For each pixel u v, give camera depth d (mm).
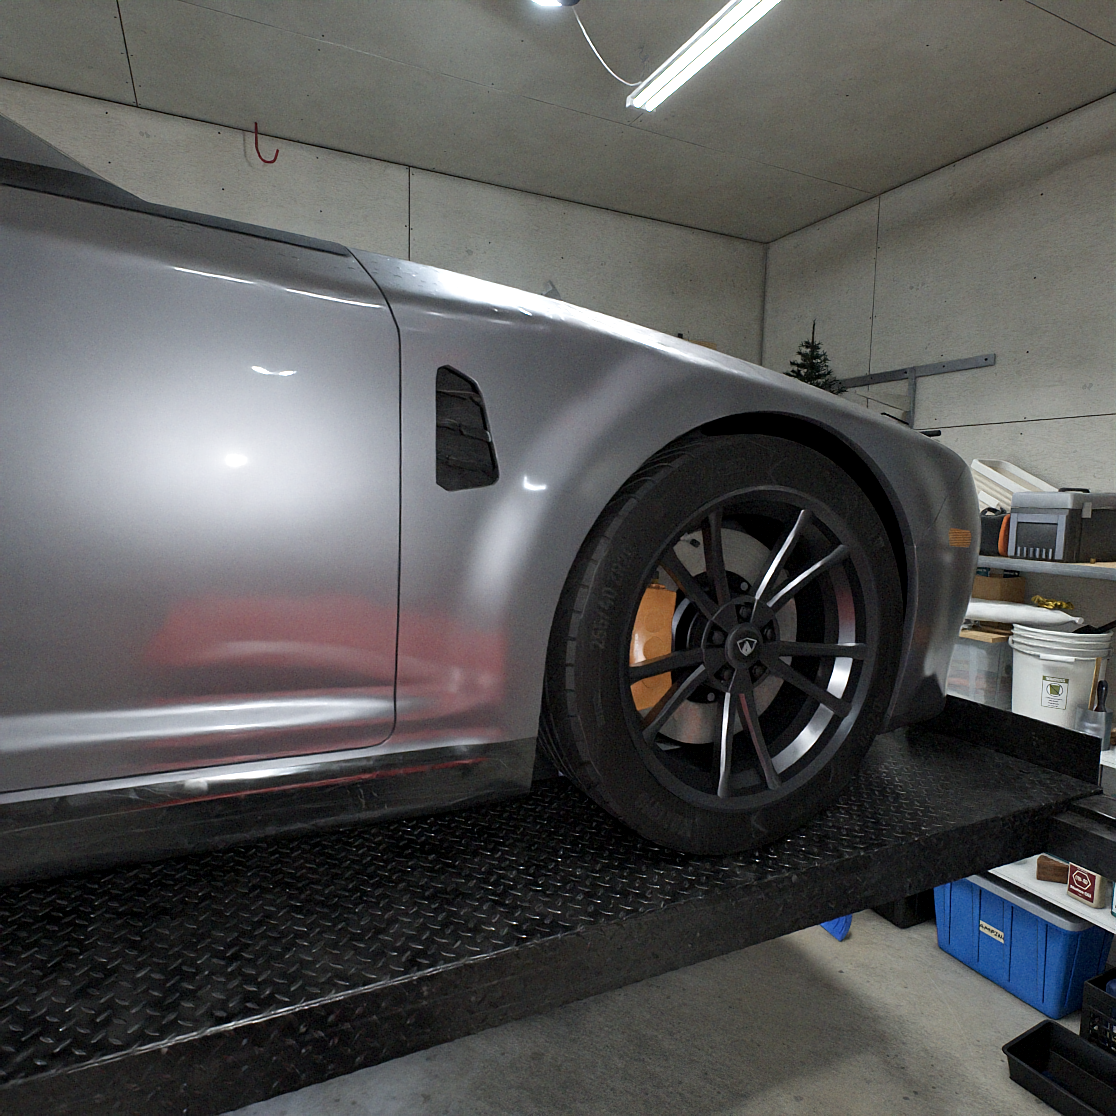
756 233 4204
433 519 940
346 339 879
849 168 3355
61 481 771
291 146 3205
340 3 2293
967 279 3225
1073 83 2640
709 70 2609
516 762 1054
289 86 2772
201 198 3075
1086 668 2493
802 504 1202
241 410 836
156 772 874
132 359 788
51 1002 847
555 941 997
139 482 801
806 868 1195
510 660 1005
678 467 1092
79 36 2491
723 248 4241
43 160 831
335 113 2964
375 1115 2148
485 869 1167
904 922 3135
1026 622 2622
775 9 2276
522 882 1130
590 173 3466
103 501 789
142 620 828
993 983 2799
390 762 975
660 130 3044
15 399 747
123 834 854
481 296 976
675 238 4095
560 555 1004
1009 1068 2332
